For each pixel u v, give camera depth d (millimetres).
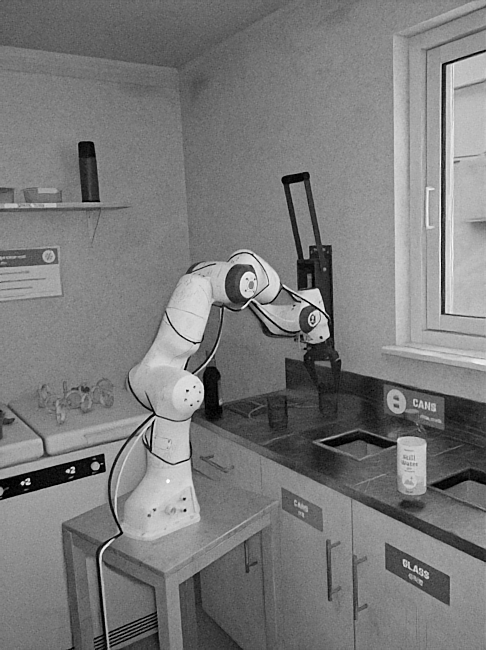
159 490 1426
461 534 1182
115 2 2014
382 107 1808
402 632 1359
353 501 1444
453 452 1617
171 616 1262
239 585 1986
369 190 1896
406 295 1890
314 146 2087
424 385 1809
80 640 1513
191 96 2749
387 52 1766
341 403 2117
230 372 2771
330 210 2060
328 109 2005
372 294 1943
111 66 2634
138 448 2123
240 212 2531
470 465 1510
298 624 1716
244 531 1445
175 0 2023
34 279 2538
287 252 2293
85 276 2669
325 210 2082
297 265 2133
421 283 1857
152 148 2787
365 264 1952
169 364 1483
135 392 1470
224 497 1582
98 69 2607
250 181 2440
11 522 1896
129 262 2780
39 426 2047
